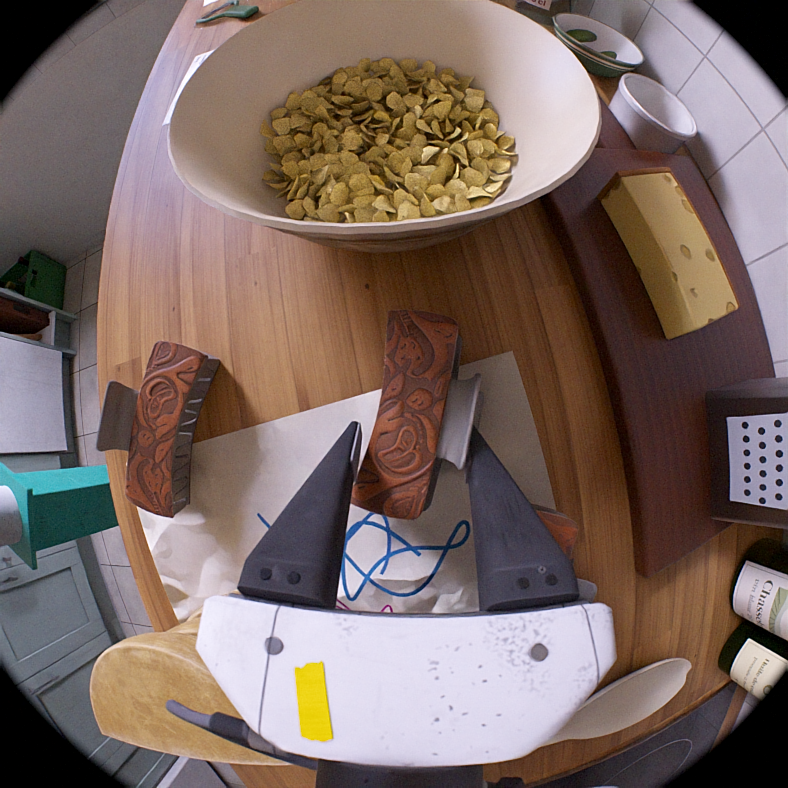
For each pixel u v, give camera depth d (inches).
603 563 7.83
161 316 8.99
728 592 7.34
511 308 8.65
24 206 30.46
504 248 8.83
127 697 3.67
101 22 13.24
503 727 2.33
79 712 20.92
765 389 5.33
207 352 8.81
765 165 5.77
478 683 2.78
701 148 8.42
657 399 7.56
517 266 8.77
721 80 5.55
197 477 8.42
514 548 4.39
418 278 8.81
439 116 8.17
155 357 7.25
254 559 4.31
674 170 8.30
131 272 9.23
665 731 6.43
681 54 6.49
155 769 25.27
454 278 8.78
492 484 5.47
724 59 4.77
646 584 7.66
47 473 16.12
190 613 7.99
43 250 42.36
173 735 3.45
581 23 8.59
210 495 8.36
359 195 7.93
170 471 7.12
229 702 3.90
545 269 8.74
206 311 8.94
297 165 7.82
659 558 7.09
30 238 37.48
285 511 5.10
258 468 8.40
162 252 9.24
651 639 7.39
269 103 7.84
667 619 7.44
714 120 7.02
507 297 8.68
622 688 6.91
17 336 32.97
